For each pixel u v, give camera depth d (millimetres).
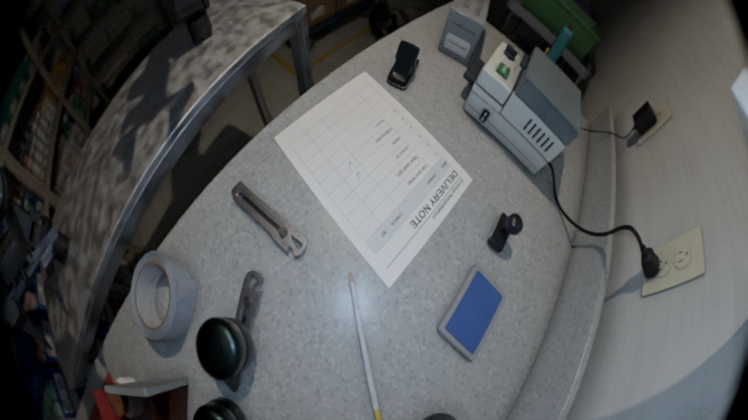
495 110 384
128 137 296
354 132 381
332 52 1716
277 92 1514
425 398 259
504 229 328
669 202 169
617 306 213
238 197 311
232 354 191
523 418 223
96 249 211
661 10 215
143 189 289
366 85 421
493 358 285
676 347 77
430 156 384
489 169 394
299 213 324
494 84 349
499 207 371
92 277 192
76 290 167
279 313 274
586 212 370
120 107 317
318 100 397
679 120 165
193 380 216
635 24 399
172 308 209
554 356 251
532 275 336
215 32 417
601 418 133
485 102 388
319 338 272
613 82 508
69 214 203
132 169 277
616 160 373
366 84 422
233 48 399
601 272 250
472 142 410
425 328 292
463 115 430
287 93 1519
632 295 192
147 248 1008
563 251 360
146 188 295
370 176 357
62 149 421
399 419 246
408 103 420
